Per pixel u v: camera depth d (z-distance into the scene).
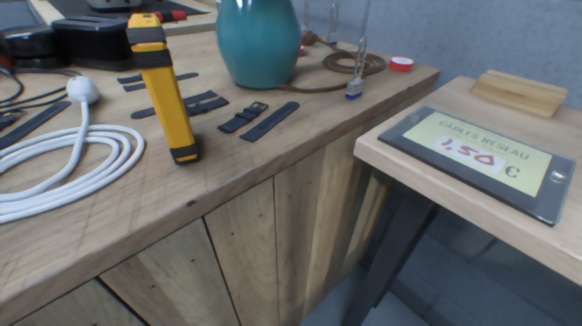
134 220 0.217
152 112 0.358
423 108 0.393
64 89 0.405
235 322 0.462
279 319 0.662
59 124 0.328
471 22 0.484
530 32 0.432
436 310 0.904
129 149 0.286
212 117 0.357
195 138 0.315
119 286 0.231
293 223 0.424
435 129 0.344
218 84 0.446
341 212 0.571
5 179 0.249
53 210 0.222
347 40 0.698
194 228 0.262
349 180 0.509
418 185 0.290
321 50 0.632
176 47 0.605
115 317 0.247
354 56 0.575
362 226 0.781
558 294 0.581
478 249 0.681
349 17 0.664
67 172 0.252
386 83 0.480
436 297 0.882
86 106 0.332
